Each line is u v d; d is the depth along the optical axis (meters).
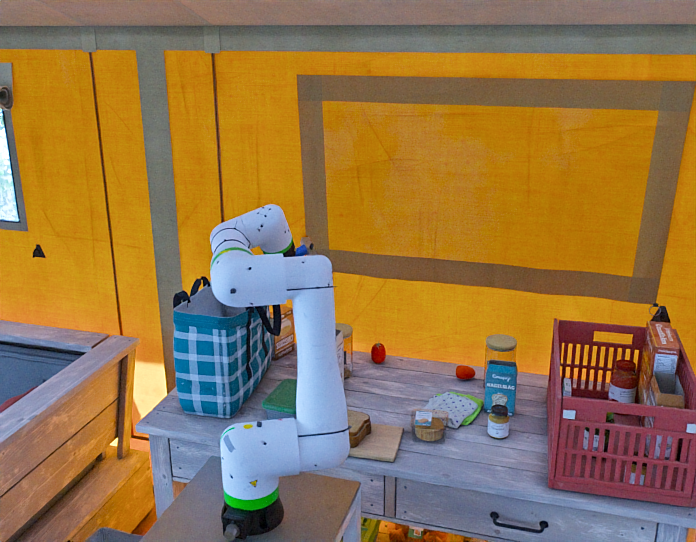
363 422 2.205
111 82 2.830
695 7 2.047
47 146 3.008
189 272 2.988
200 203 2.877
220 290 1.795
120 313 3.155
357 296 2.798
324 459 1.809
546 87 2.362
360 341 2.851
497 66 2.398
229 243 1.981
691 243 2.389
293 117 2.657
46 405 2.520
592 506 1.949
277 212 2.223
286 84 2.627
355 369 2.669
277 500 1.859
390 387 2.540
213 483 2.022
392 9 2.254
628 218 2.411
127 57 2.778
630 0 2.020
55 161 3.018
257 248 2.864
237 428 1.804
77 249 3.122
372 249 2.704
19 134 3.029
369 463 2.123
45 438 2.605
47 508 2.813
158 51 2.731
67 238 3.121
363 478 2.162
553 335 2.398
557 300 2.578
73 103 2.911
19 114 2.999
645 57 2.263
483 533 2.098
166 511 1.912
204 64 2.697
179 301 2.410
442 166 2.539
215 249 2.057
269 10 2.384
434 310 2.721
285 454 1.782
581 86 2.330
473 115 2.456
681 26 2.207
